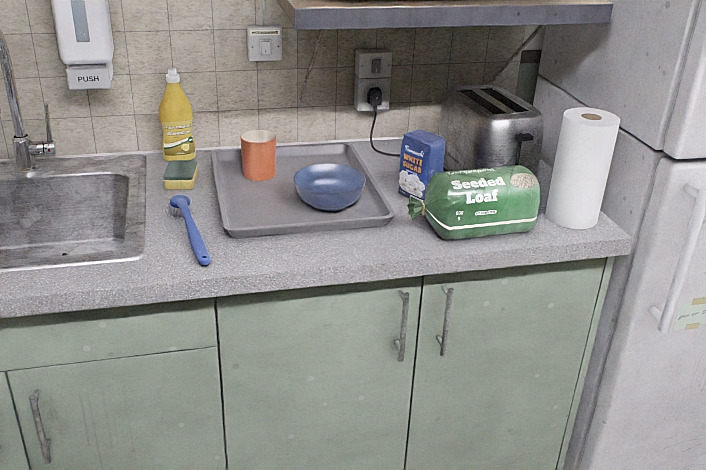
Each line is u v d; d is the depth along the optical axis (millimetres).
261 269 1343
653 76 1456
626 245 1504
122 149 1783
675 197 1459
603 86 1630
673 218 1485
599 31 1627
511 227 1472
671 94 1414
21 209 1676
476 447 1759
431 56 1854
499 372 1653
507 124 1547
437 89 1903
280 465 1633
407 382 1601
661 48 1425
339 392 1568
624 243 1500
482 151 1578
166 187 1619
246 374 1485
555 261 1480
